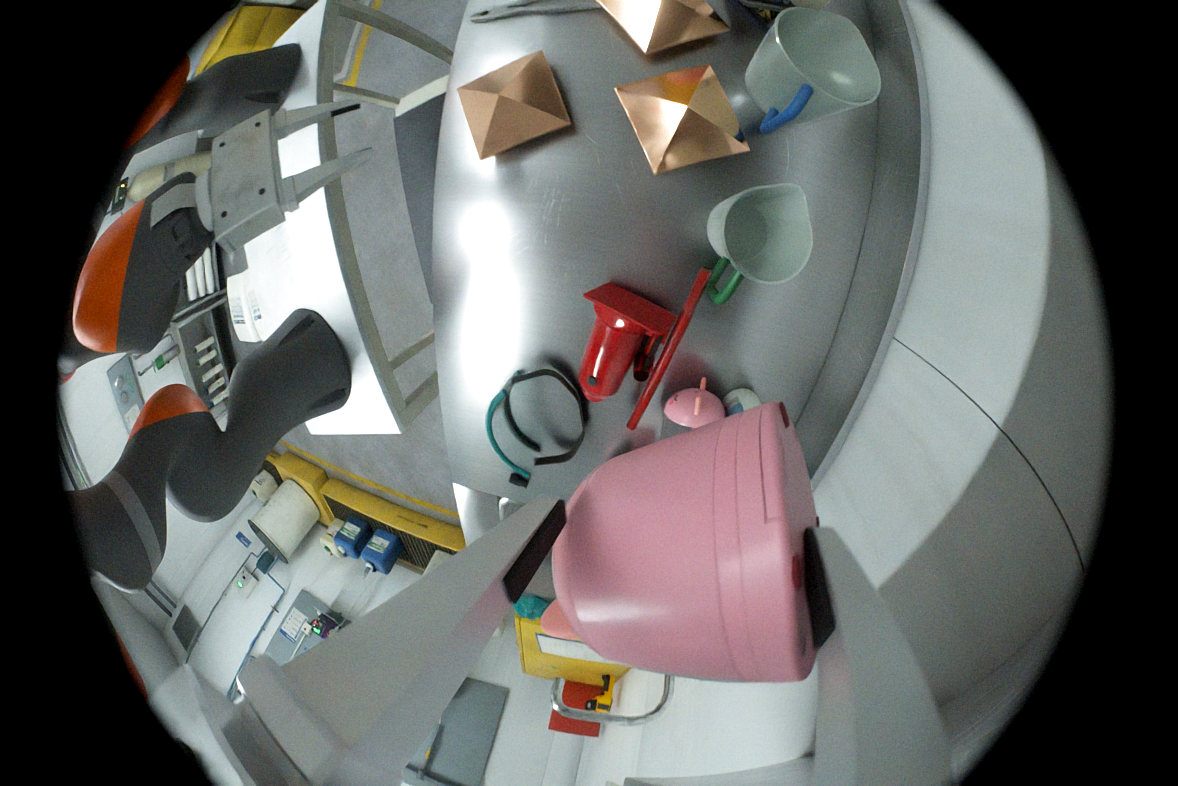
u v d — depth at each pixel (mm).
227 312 1685
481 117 278
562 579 91
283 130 140
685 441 92
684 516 71
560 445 544
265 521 1785
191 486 217
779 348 402
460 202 370
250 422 350
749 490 63
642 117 266
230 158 104
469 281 427
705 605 60
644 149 291
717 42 210
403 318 1479
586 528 91
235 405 339
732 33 195
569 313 430
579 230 373
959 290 158
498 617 63
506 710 1617
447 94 287
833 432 351
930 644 113
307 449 2277
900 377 255
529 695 1750
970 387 150
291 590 1841
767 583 52
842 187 274
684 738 450
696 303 341
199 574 1346
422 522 2236
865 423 311
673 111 245
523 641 1058
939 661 92
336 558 2294
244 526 2102
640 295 403
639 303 375
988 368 127
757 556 55
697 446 84
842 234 305
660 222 353
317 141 318
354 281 482
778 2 120
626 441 519
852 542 283
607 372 394
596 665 1105
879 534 242
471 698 1623
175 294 130
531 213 369
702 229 348
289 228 408
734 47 208
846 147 242
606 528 86
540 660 1181
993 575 79
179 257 99
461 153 334
